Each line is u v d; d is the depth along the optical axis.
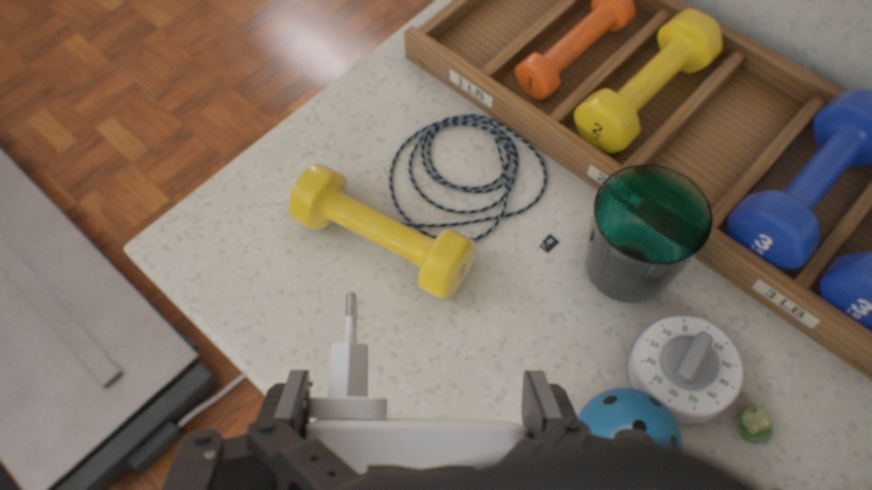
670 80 0.648
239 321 0.559
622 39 0.673
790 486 0.487
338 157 0.630
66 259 1.472
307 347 0.547
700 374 0.494
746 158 0.605
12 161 1.690
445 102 0.655
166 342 1.376
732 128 0.620
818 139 0.596
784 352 0.532
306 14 1.884
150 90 1.779
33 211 1.530
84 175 1.663
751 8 0.639
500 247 0.582
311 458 0.197
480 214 0.598
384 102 0.658
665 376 0.500
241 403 1.391
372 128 0.644
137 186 1.643
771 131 0.617
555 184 0.609
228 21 1.882
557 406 0.237
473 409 0.520
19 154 1.699
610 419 0.448
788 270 0.554
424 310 0.558
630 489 0.081
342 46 1.826
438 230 0.592
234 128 1.713
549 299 0.559
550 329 0.547
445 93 0.660
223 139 1.698
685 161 0.606
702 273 0.564
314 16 1.880
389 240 0.550
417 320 0.554
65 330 1.377
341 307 0.562
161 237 0.598
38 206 1.536
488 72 0.637
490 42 0.678
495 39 0.679
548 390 0.247
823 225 0.572
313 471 0.190
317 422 0.244
